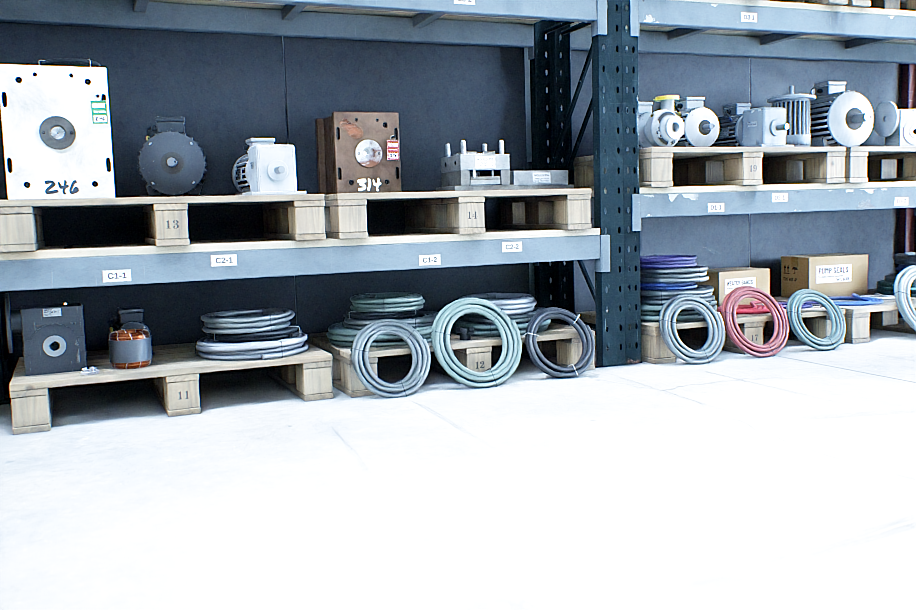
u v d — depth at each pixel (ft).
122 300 10.902
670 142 11.593
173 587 4.937
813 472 6.676
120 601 4.780
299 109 11.543
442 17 11.798
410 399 9.714
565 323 12.435
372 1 9.783
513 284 12.903
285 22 11.104
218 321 9.682
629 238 11.266
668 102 11.585
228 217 11.305
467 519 5.869
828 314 12.451
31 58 10.337
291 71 11.468
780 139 12.119
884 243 15.566
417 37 11.767
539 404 9.270
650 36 13.119
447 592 4.755
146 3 10.055
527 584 4.825
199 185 9.810
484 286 12.730
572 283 12.955
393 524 5.818
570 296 13.034
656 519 5.767
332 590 4.826
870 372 10.478
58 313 9.135
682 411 8.766
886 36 12.627
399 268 10.132
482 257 10.514
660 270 11.846
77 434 8.588
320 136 11.171
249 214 11.401
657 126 11.477
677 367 11.159
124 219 10.842
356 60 11.779
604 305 11.200
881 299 13.261
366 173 10.652
